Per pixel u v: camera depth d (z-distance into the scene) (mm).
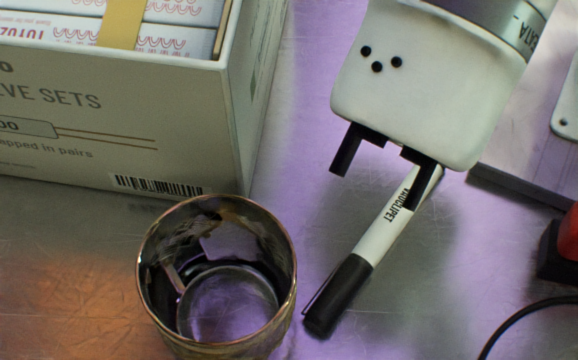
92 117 478
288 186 568
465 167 397
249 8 453
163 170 524
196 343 430
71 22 497
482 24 370
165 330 433
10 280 546
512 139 559
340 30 615
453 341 525
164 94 442
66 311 537
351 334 528
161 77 427
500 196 562
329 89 596
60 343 529
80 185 567
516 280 539
